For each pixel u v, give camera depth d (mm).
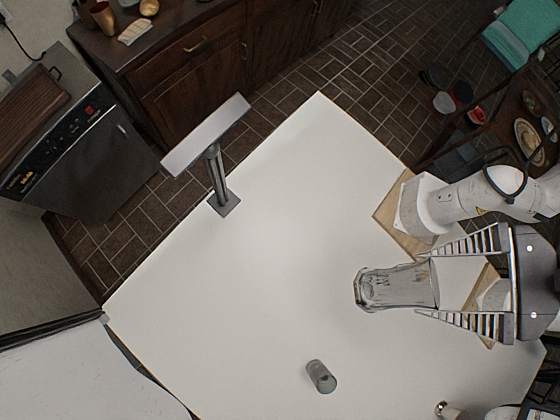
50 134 669
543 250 149
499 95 1631
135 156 1141
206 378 483
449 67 1681
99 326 494
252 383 478
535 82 1694
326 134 581
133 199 1493
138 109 969
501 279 474
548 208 235
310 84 1626
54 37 724
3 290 750
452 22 1828
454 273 506
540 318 137
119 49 674
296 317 504
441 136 1402
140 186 1389
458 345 470
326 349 488
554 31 995
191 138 241
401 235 513
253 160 571
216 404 470
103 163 992
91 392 335
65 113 656
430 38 1754
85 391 326
